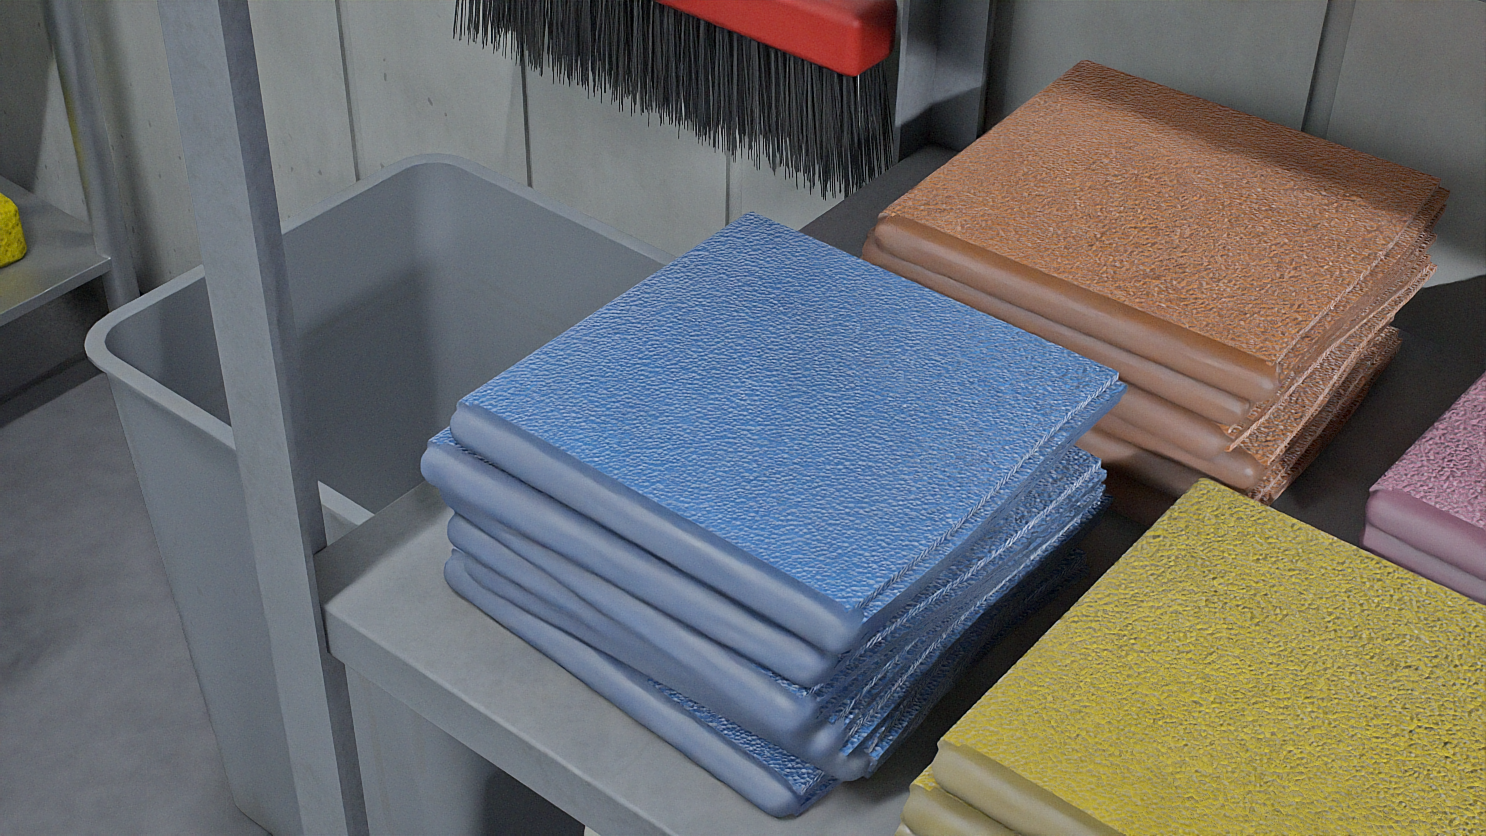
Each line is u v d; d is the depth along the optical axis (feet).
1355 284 2.887
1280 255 2.926
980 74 3.698
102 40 5.789
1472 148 3.232
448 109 4.902
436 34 4.794
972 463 2.537
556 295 4.608
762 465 2.529
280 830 4.762
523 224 4.571
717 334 2.751
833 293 2.833
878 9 3.684
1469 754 2.314
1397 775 2.288
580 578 2.543
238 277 2.484
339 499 3.692
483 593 2.763
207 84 2.320
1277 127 3.223
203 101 2.343
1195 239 2.957
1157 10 3.485
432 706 2.738
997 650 2.756
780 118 3.930
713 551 2.404
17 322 6.479
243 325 2.533
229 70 2.279
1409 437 3.142
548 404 2.622
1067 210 3.016
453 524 2.702
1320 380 2.971
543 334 4.703
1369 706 2.372
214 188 2.420
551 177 4.772
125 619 5.411
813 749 2.411
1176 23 3.473
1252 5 3.363
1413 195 3.064
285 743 4.464
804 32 3.725
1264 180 3.091
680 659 2.452
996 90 3.811
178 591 4.413
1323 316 2.831
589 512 2.497
